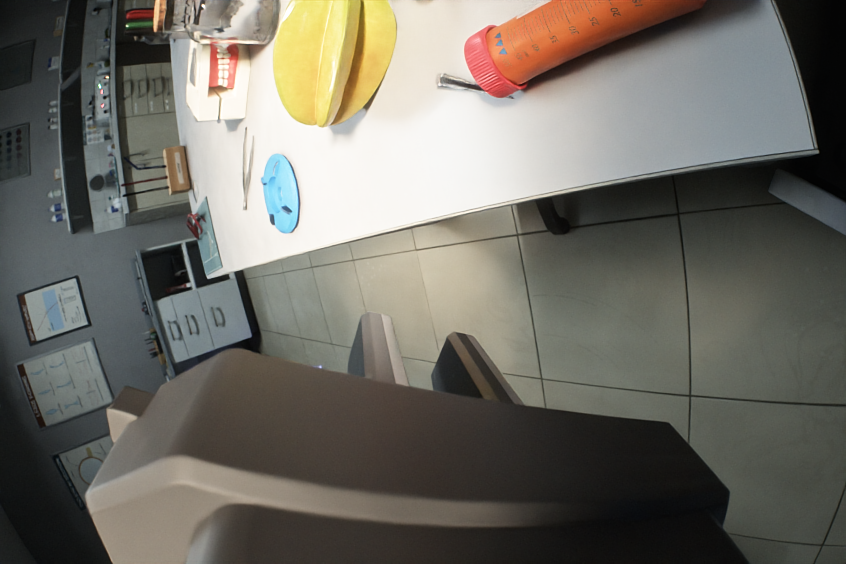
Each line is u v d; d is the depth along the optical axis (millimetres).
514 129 192
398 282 1577
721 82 117
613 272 931
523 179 197
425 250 1410
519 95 183
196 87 386
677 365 861
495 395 90
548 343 1133
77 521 2284
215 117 414
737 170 658
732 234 701
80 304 2577
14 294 2132
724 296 744
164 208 2740
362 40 218
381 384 58
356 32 202
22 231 2181
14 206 2107
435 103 223
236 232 571
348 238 331
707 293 771
